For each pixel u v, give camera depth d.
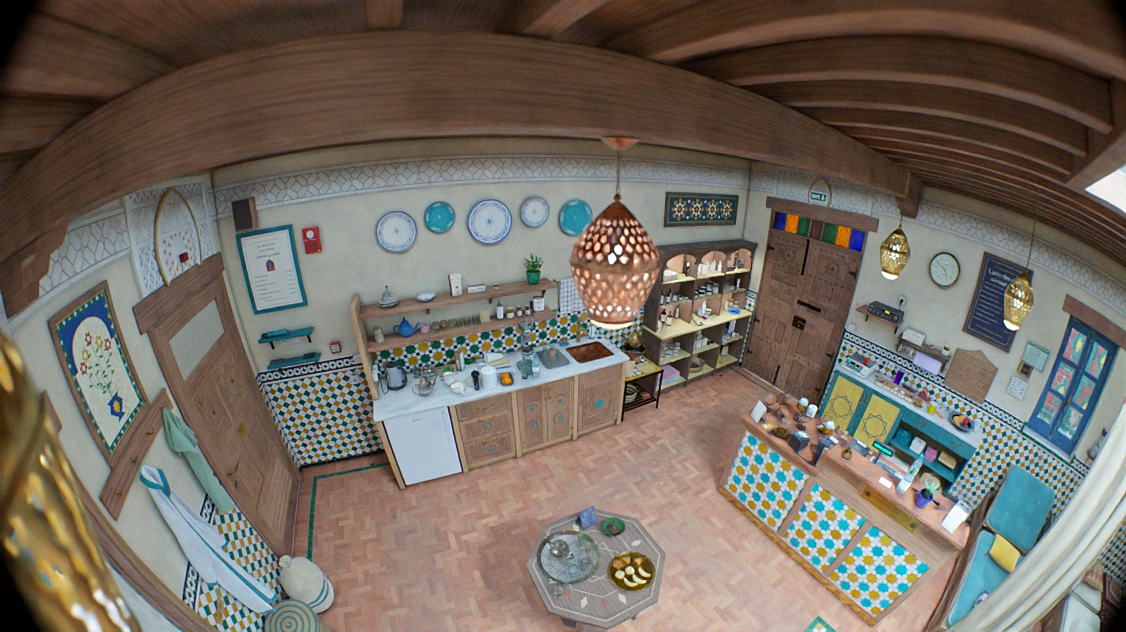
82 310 0.519
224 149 0.464
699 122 0.960
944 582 1.430
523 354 3.181
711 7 0.591
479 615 1.885
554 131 0.853
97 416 0.532
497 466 3.262
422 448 2.832
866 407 2.962
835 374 3.291
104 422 0.571
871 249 3.042
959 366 2.241
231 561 1.065
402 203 2.625
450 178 2.724
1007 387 1.740
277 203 2.130
